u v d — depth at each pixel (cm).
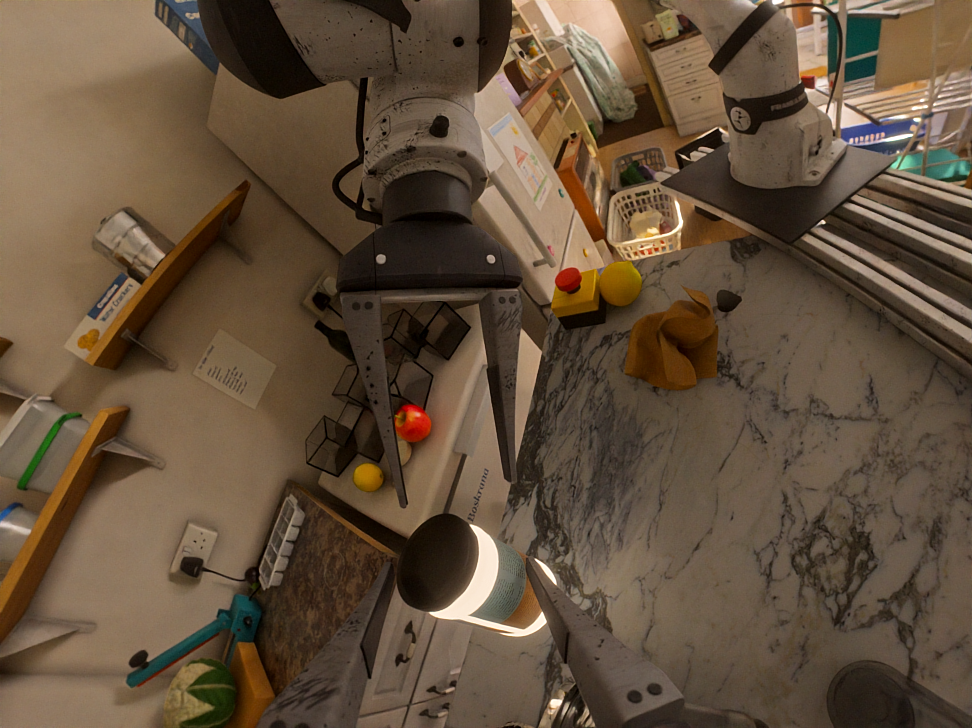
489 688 24.0
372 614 10.1
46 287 31.0
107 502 38.0
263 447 74.2
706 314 31.9
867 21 59.1
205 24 7.6
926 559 10.7
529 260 81.8
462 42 12.3
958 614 7.8
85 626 27.4
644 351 36.0
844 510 16.7
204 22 7.5
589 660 7.6
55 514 23.1
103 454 37.8
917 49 42.1
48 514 21.9
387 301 17.6
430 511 52.7
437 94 16.0
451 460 58.3
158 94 44.5
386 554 43.3
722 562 21.2
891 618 10.4
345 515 75.0
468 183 18.7
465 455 62.9
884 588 11.8
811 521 18.2
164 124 47.7
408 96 15.6
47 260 30.8
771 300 31.3
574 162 153.1
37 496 27.0
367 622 9.5
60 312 33.6
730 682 14.6
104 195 39.1
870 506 15.3
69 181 32.4
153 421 50.1
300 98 47.6
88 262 37.9
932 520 11.5
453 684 48.0
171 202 53.2
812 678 11.5
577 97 297.9
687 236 163.0
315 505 62.1
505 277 18.8
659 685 5.8
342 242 88.9
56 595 25.4
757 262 35.0
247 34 8.3
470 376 65.9
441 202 16.6
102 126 35.7
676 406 32.7
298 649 39.4
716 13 20.5
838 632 12.2
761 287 32.9
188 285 59.1
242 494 66.6
